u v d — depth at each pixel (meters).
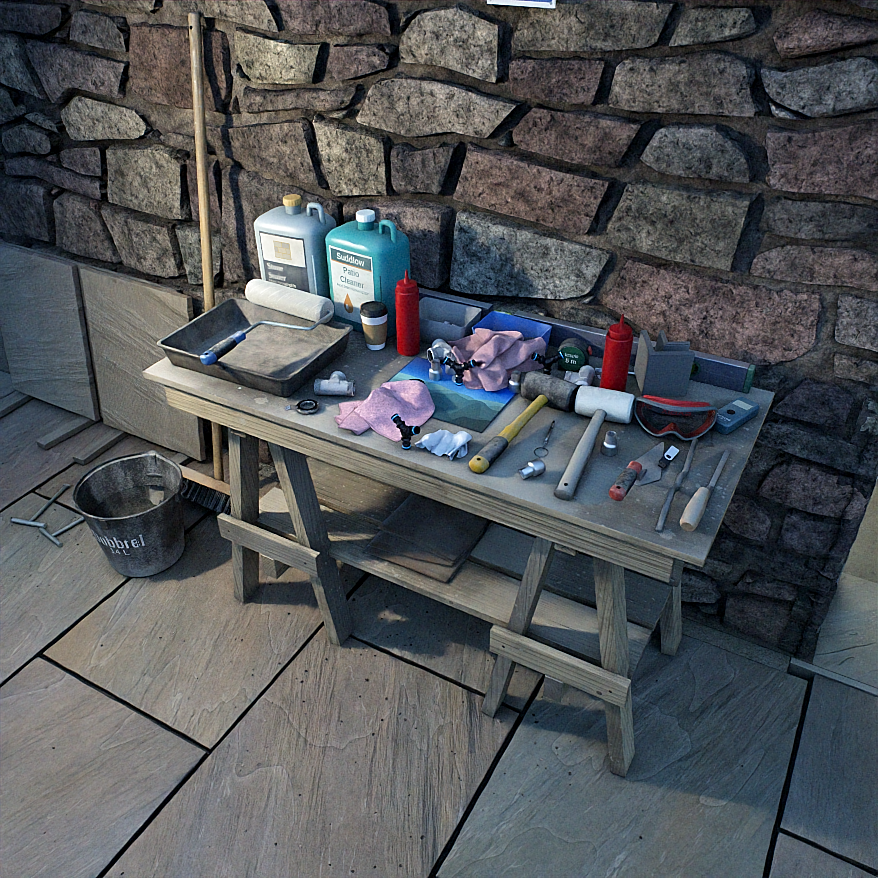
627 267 1.848
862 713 2.028
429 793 1.860
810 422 1.839
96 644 2.224
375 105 1.945
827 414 1.783
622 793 1.858
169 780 1.891
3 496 2.748
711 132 1.609
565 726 2.001
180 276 2.655
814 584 2.022
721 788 1.867
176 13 2.098
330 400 1.775
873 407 1.724
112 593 2.394
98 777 1.898
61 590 2.388
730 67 1.535
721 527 2.079
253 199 2.296
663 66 1.590
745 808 1.827
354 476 2.346
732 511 2.027
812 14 1.438
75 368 2.994
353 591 2.408
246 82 2.125
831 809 1.824
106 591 2.386
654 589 1.974
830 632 2.234
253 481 2.091
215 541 2.558
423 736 1.981
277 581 2.414
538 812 1.821
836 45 1.428
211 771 1.909
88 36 2.278
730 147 1.601
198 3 2.045
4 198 2.858
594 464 1.580
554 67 1.691
